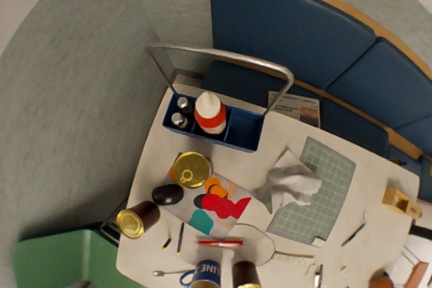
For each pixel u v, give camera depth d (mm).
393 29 262
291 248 362
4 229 172
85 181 602
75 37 345
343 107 726
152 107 1098
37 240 271
